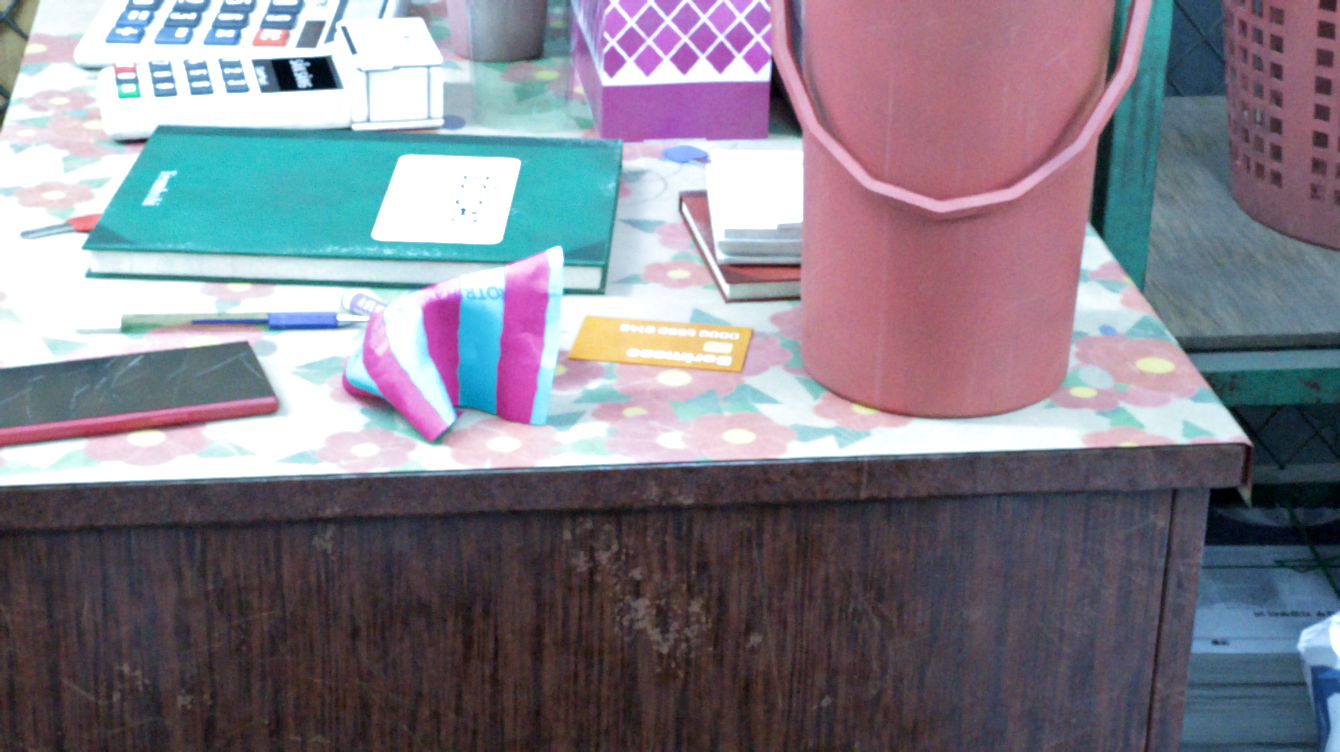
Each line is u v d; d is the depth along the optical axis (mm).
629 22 1593
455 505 1230
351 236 1426
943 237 1237
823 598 1287
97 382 1273
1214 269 2052
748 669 1298
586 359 1332
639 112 1617
